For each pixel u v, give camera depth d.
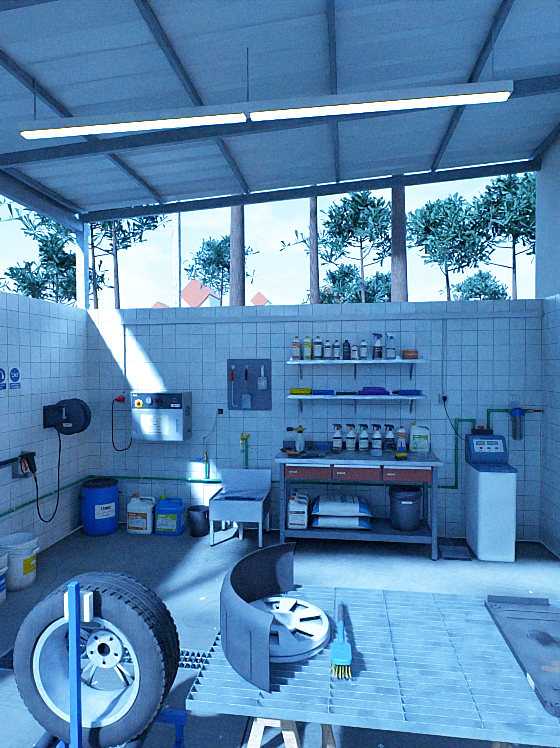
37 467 4.488
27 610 3.427
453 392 4.804
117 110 3.490
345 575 3.973
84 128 2.986
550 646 1.682
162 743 2.212
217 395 5.156
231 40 2.831
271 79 3.265
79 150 3.797
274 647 1.622
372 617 1.899
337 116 3.502
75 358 5.124
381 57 3.079
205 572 4.045
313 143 4.226
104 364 5.333
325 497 4.677
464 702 1.418
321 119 3.519
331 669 1.578
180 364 5.206
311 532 4.424
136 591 1.872
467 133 4.200
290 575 2.124
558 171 4.318
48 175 4.501
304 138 4.101
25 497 4.319
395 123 3.943
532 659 1.608
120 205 5.398
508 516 4.214
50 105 3.266
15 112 3.430
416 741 2.216
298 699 1.455
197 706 1.429
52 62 2.954
